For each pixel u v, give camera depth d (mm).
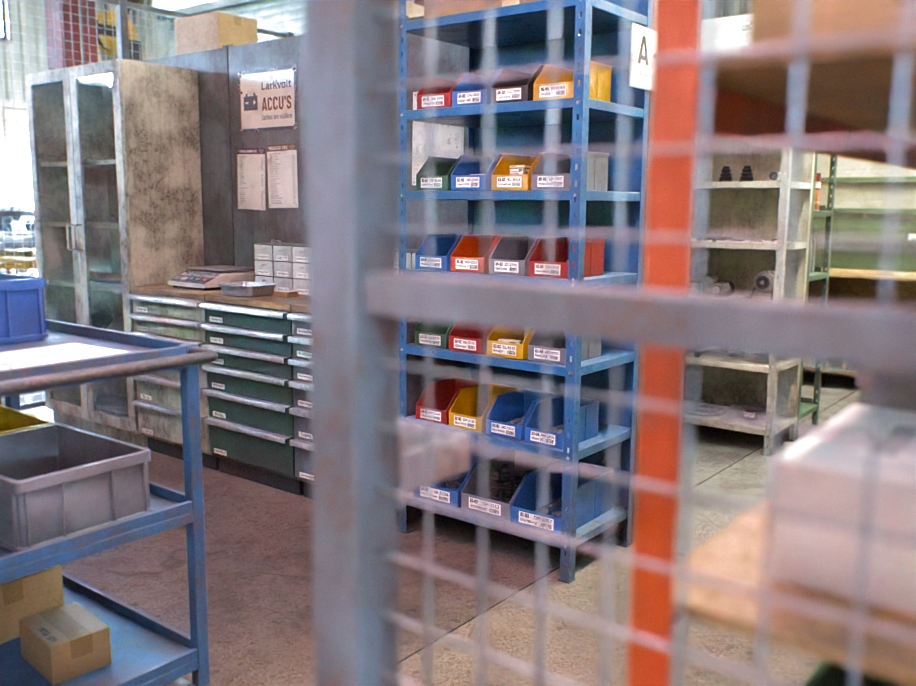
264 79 4216
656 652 715
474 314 588
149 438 4438
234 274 4229
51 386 1595
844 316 445
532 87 2849
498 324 577
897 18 635
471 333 3248
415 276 622
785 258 474
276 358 3651
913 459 739
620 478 548
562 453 2884
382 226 646
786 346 464
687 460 523
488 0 571
